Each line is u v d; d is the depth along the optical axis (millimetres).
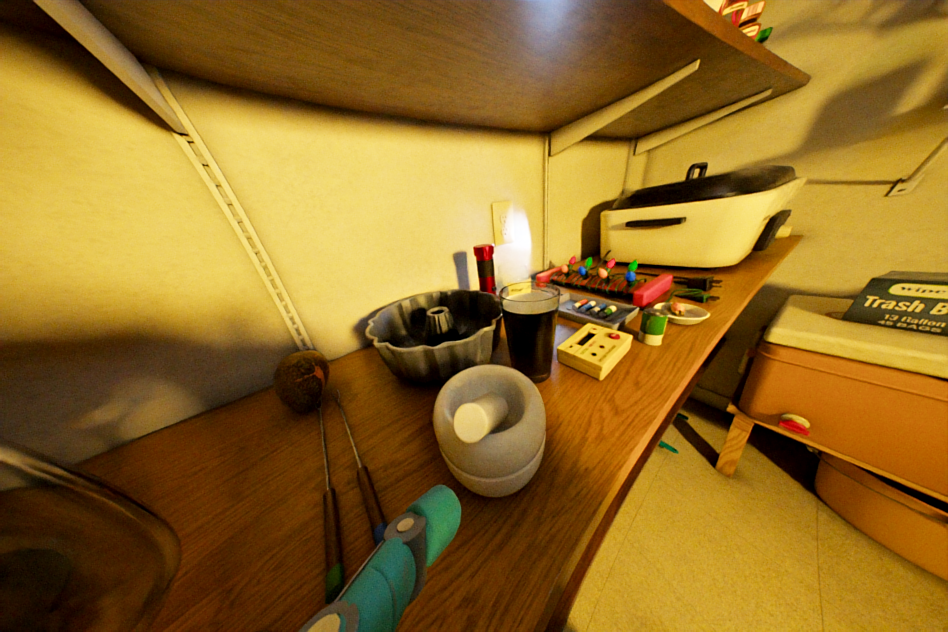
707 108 795
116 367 357
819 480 932
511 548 193
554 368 382
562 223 883
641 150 1003
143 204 334
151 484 303
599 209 1014
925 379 631
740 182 612
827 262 897
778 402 793
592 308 552
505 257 748
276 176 391
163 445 355
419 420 319
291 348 461
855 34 789
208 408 418
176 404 396
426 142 515
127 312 348
